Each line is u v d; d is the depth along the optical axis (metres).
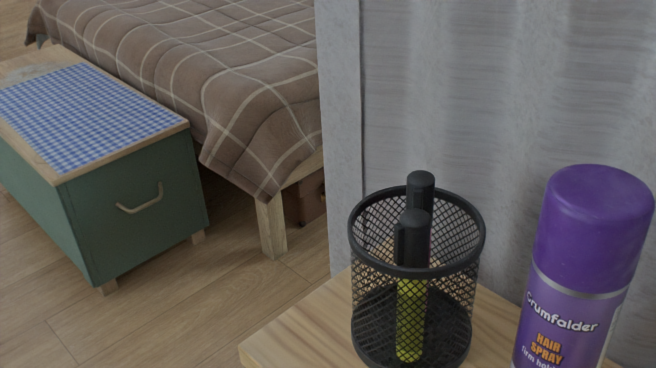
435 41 0.388
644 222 0.253
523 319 0.314
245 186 1.680
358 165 0.496
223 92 1.601
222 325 1.687
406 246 0.333
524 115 0.370
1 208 2.199
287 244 1.959
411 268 0.326
